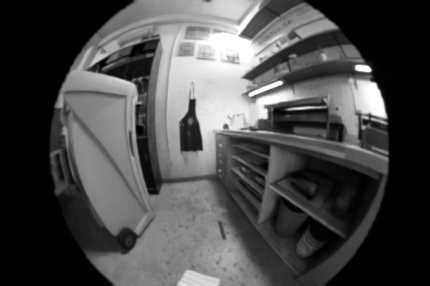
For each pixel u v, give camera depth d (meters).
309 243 0.275
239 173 1.045
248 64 1.515
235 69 1.548
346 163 0.162
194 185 1.578
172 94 1.351
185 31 1.051
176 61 1.222
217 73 1.479
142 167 1.135
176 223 0.812
